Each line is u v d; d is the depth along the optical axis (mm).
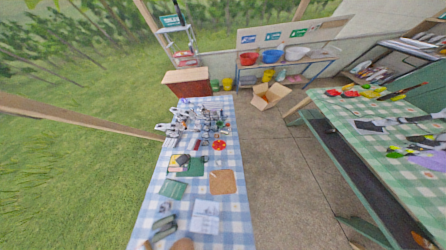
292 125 1604
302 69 2033
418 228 617
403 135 693
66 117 525
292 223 956
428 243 558
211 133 866
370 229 782
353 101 917
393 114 797
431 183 531
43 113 460
